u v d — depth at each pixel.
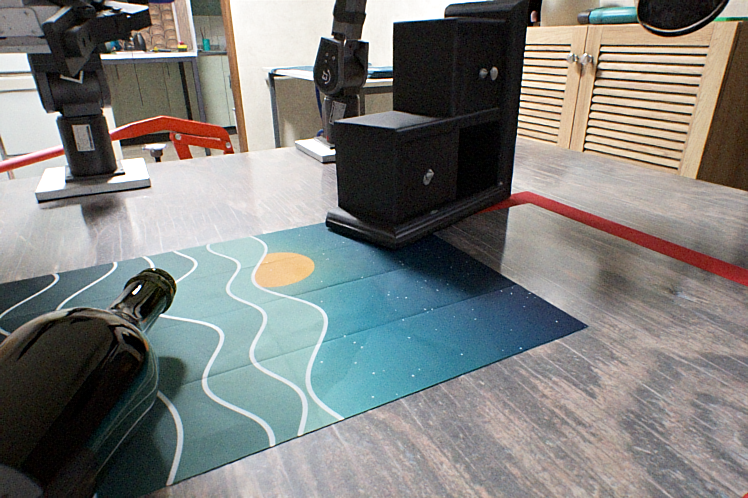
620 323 0.356
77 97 0.661
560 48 1.673
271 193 0.664
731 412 0.272
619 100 1.527
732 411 0.272
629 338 0.338
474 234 0.518
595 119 1.621
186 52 3.945
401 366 0.313
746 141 1.430
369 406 0.280
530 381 0.298
